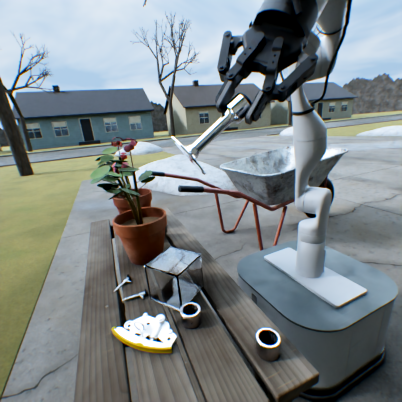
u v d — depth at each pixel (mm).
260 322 386
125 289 496
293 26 297
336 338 680
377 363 839
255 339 357
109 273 558
